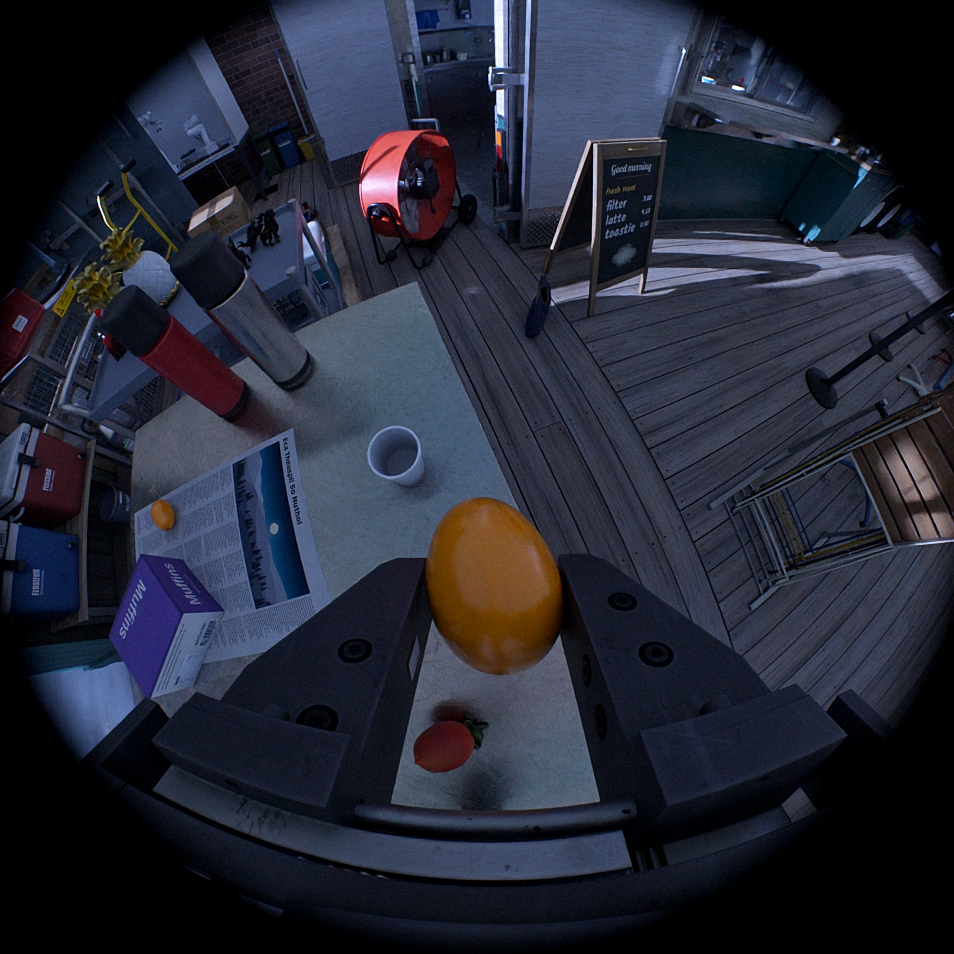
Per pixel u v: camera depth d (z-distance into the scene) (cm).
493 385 143.2
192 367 34.5
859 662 83.4
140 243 47.2
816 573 79.8
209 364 37.4
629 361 144.6
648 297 158.9
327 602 36.1
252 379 48.3
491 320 155.9
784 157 133.2
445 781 27.8
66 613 69.8
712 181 154.1
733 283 164.6
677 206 174.5
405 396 44.9
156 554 38.5
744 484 118.9
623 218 113.2
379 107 168.4
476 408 139.9
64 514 83.4
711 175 148.9
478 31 154.7
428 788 27.4
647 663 5.6
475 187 207.4
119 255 44.6
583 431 133.9
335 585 36.8
